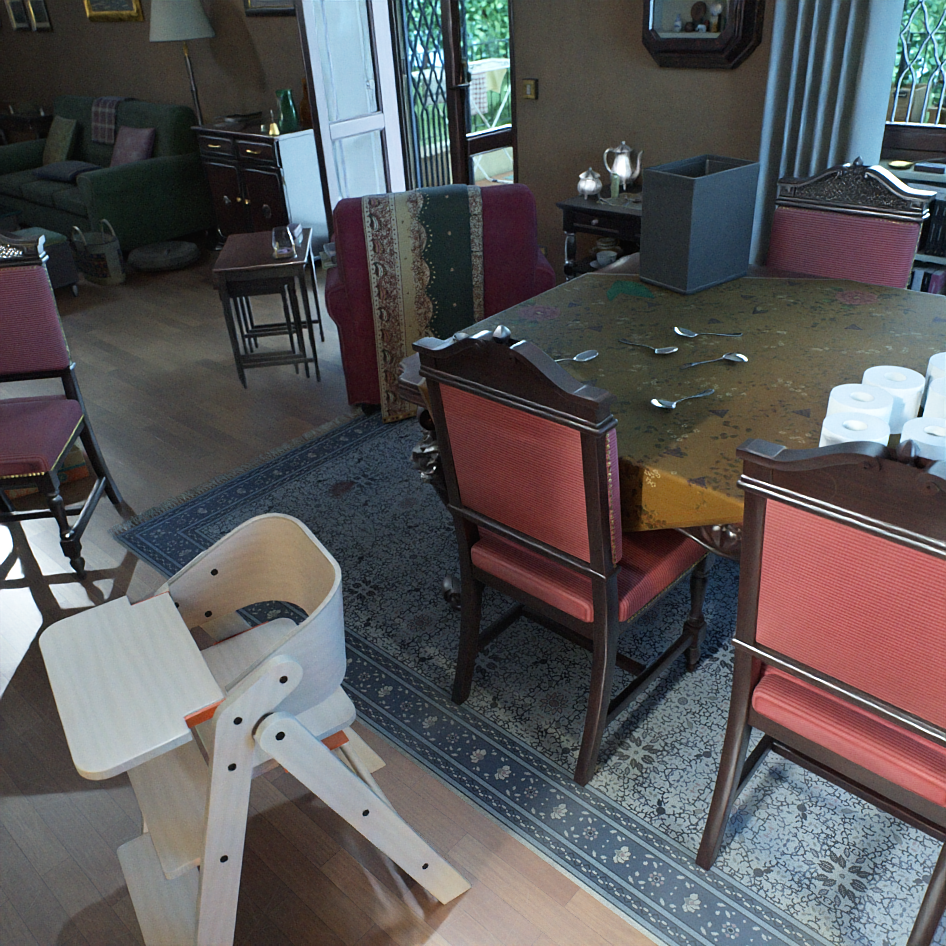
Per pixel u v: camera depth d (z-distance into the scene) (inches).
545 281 133.29
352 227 123.85
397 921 67.42
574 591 71.27
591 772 76.99
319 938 66.61
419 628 96.71
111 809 78.23
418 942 65.87
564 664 90.42
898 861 69.00
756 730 81.32
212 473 130.26
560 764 79.29
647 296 97.14
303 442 136.78
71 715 49.41
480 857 71.79
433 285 127.95
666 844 71.56
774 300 93.66
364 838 74.02
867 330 85.05
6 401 111.47
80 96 269.69
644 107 147.50
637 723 82.93
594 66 150.73
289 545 60.33
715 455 66.05
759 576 54.95
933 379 68.74
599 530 63.88
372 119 197.54
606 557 65.65
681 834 72.28
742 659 60.17
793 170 133.17
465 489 73.82
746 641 58.91
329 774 54.81
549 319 92.83
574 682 88.10
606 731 82.31
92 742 47.54
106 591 106.46
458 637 95.03
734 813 73.72
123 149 238.74
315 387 154.94
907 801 56.42
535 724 83.60
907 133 129.95
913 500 44.47
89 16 255.55
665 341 85.74
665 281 98.24
